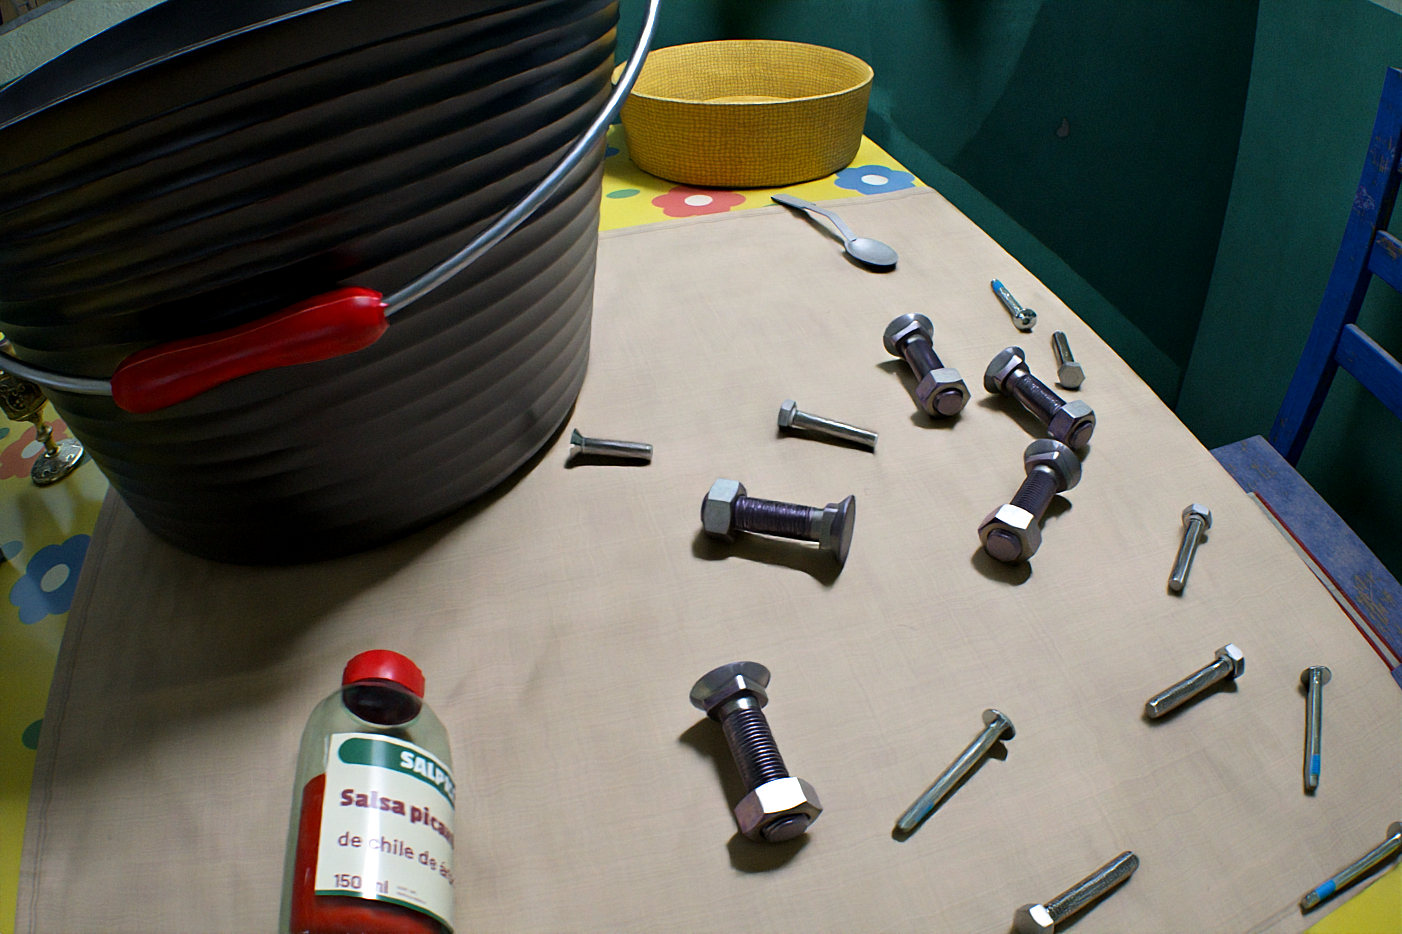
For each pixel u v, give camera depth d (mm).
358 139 237
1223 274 1067
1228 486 374
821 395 438
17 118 182
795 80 729
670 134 611
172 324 251
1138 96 885
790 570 354
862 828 270
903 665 317
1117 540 356
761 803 254
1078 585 339
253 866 259
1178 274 1077
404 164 254
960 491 383
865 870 258
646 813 278
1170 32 833
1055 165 928
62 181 201
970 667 314
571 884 259
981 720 297
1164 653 310
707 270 537
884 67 811
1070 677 307
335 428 308
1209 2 811
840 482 391
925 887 252
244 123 212
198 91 197
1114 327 1110
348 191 247
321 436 307
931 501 379
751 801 258
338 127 230
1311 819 248
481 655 328
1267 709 285
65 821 263
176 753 292
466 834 272
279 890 253
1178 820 258
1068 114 886
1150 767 275
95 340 251
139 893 245
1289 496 790
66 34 559
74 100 181
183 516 330
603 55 317
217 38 191
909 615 334
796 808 254
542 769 291
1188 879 241
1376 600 677
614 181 655
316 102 220
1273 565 336
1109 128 907
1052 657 314
